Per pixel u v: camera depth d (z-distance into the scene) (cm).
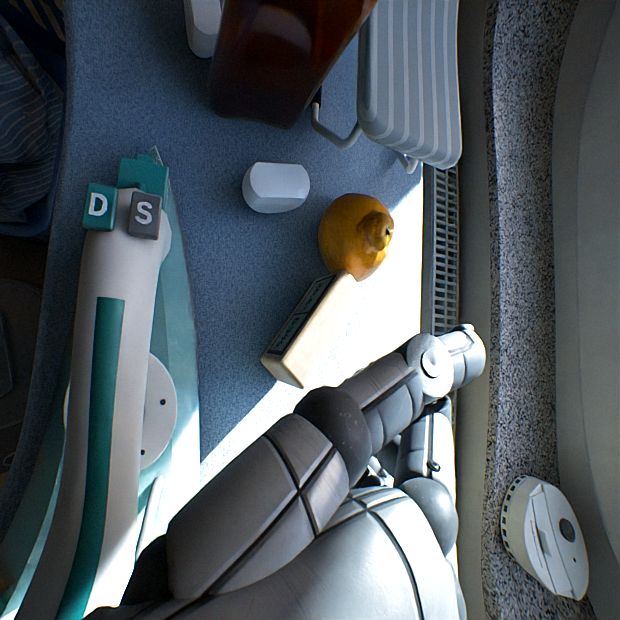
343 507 6.8
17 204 86.8
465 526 55.5
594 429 48.9
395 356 9.5
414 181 38.9
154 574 5.7
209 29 25.6
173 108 28.4
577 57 59.0
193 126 29.0
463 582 54.6
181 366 21.6
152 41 27.9
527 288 53.1
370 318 35.3
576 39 59.8
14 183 85.7
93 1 26.4
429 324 54.7
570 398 53.0
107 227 13.2
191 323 24.2
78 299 13.3
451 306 57.2
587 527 51.5
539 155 57.5
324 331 26.0
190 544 5.8
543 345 54.3
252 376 29.8
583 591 46.7
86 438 12.2
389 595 5.7
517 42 56.3
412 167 32.5
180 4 29.1
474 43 62.4
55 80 98.7
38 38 97.6
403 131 25.6
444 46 28.6
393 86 25.6
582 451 51.5
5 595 17.3
